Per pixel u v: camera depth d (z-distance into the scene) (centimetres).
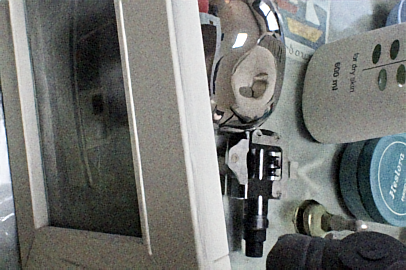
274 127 34.8
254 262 32.4
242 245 31.9
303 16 37.9
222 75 24.7
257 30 24.8
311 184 36.6
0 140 23.2
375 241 7.1
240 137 29.6
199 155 12.6
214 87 24.8
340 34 40.7
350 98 31.1
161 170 13.1
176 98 12.3
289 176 30.8
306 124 35.2
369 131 31.0
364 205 35.7
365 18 43.2
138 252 14.2
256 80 26.2
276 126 34.9
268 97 27.0
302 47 37.4
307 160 36.6
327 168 38.0
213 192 12.9
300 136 36.4
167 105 12.6
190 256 12.4
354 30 42.0
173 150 12.6
